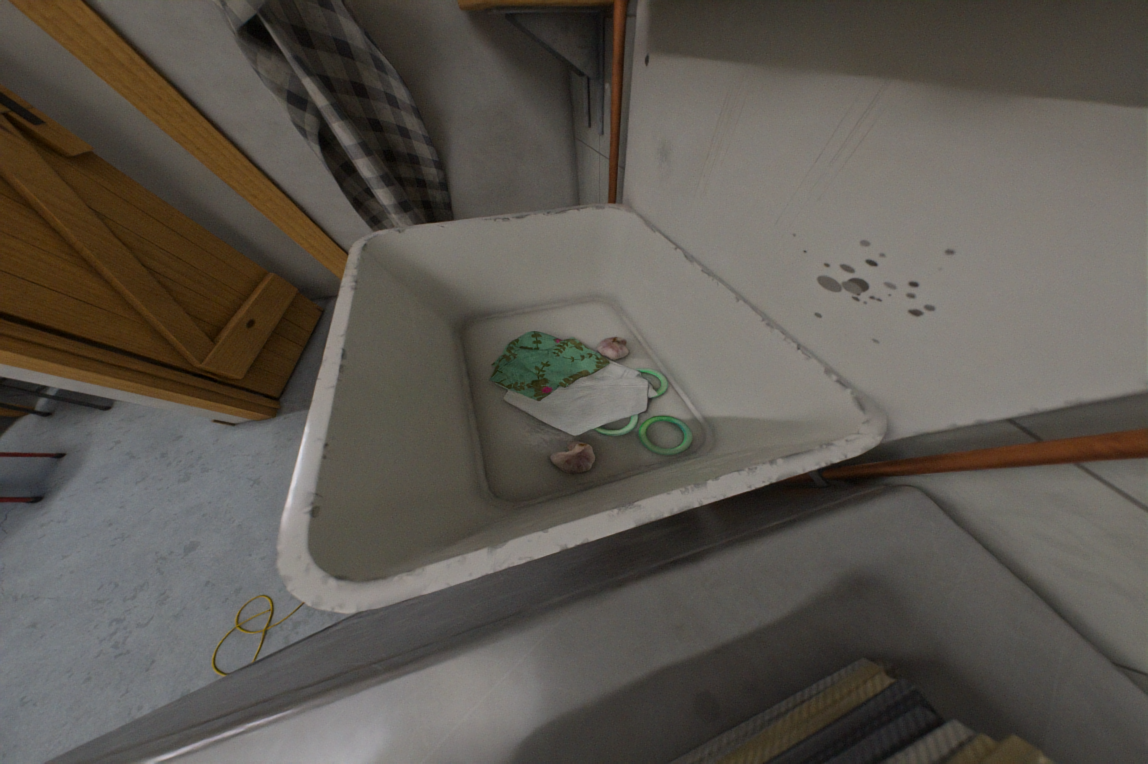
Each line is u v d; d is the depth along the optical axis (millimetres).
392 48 392
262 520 889
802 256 210
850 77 149
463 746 113
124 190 881
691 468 253
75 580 795
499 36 408
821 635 133
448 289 473
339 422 204
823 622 135
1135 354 107
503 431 392
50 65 767
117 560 824
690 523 262
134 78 354
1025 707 118
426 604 248
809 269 208
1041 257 117
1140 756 110
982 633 133
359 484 196
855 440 184
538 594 175
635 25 288
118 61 341
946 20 116
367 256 353
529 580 222
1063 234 111
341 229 581
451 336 488
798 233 206
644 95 300
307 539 151
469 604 202
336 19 352
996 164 119
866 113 149
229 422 1086
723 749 108
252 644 710
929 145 133
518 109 485
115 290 805
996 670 125
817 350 228
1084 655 128
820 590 143
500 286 496
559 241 455
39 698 655
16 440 1068
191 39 346
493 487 345
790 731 104
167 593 775
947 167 131
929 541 156
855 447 181
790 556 152
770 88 186
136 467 999
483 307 525
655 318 440
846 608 139
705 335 344
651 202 365
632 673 125
